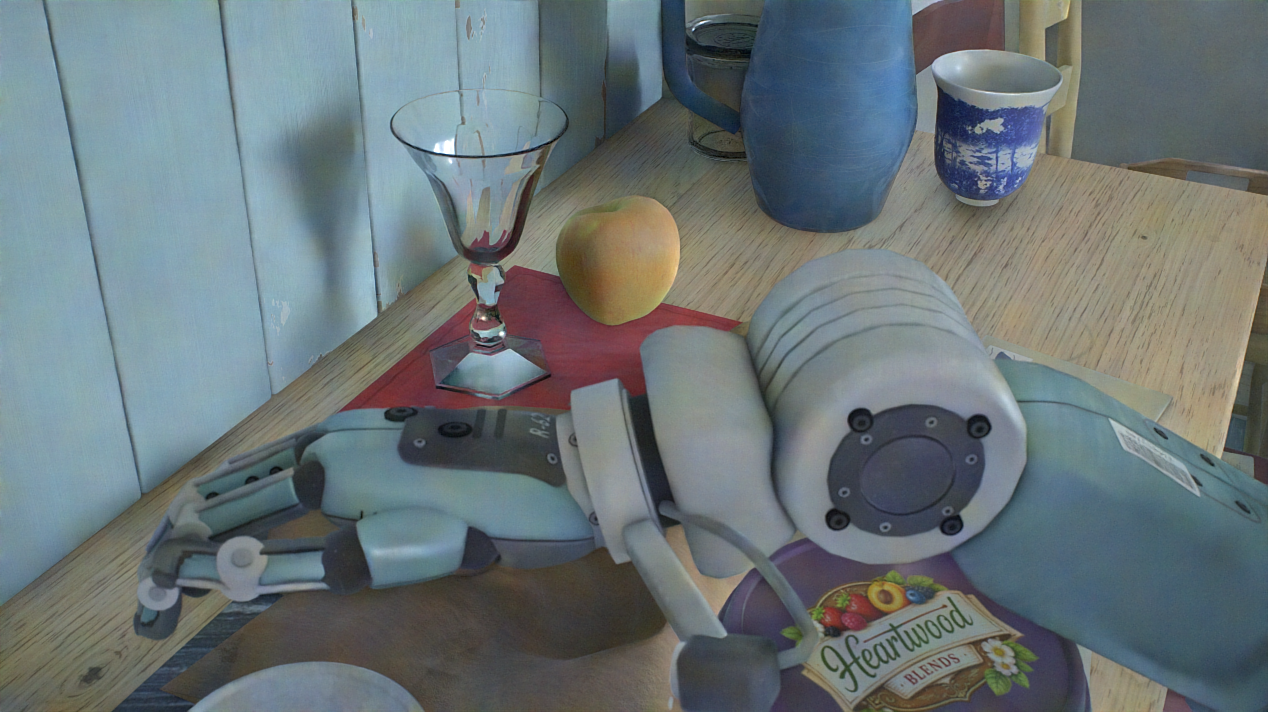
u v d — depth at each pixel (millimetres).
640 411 342
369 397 746
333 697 447
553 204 951
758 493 327
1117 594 352
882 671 419
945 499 326
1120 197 974
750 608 438
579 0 950
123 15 586
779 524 333
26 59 547
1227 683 371
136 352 643
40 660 579
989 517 332
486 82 865
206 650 582
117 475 651
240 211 685
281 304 732
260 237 703
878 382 311
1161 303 848
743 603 435
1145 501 339
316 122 722
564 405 742
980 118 907
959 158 929
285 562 323
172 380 670
